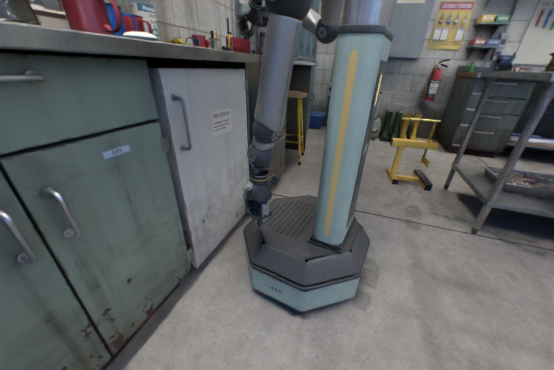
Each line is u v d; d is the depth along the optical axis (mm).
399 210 1606
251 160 642
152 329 817
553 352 821
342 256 836
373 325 873
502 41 2672
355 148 672
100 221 552
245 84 1104
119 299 642
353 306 938
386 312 923
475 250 1280
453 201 1761
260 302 932
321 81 3475
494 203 1294
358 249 903
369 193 1803
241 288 985
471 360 784
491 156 2746
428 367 758
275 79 513
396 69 3137
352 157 685
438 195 1835
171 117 712
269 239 881
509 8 2584
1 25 326
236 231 1314
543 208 1263
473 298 1003
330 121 670
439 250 1264
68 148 464
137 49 520
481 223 1364
